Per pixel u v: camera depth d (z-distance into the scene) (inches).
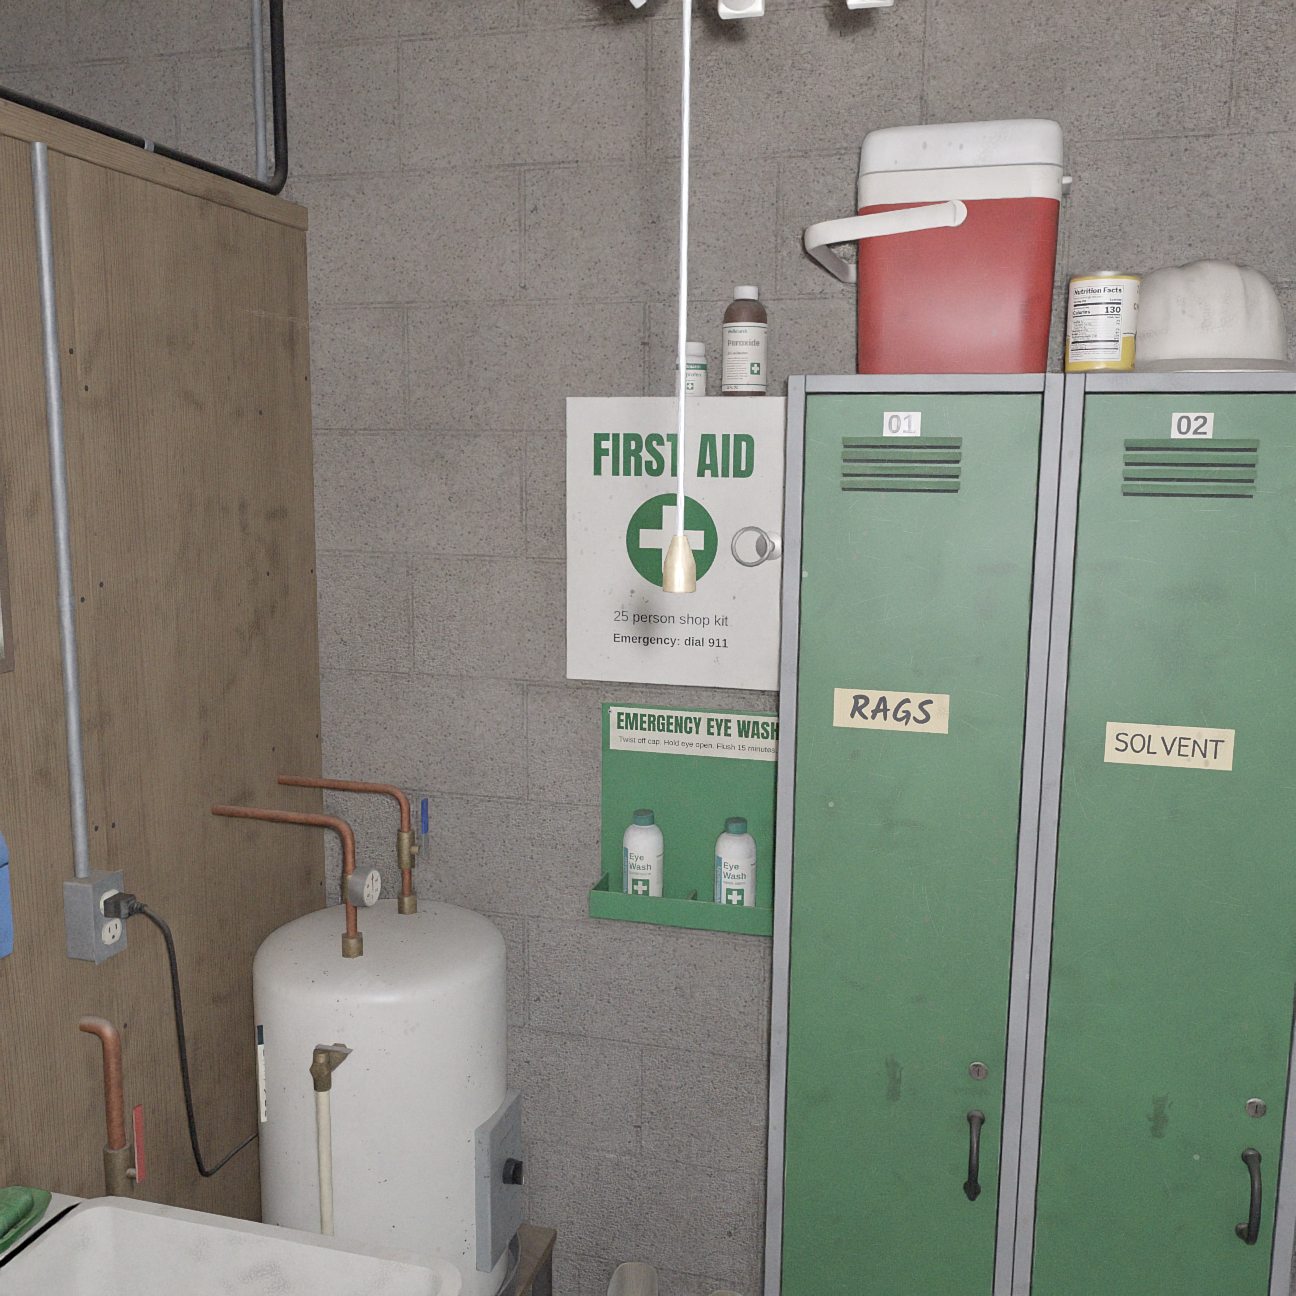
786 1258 62.45
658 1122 83.94
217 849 75.17
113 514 64.84
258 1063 73.38
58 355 59.44
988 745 56.28
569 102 75.78
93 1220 58.27
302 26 79.54
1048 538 54.35
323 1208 68.38
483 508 80.97
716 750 78.90
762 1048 81.28
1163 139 67.73
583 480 73.30
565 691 81.30
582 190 76.36
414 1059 70.10
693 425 71.14
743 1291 84.10
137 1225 58.03
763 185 73.54
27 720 59.72
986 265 55.71
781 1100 61.32
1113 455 53.19
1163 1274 57.62
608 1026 83.91
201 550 72.20
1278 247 67.00
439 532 82.01
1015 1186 58.86
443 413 80.77
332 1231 68.81
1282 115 66.08
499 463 80.25
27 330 58.51
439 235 79.13
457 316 79.60
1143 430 52.75
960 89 70.01
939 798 57.20
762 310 71.66
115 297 64.18
